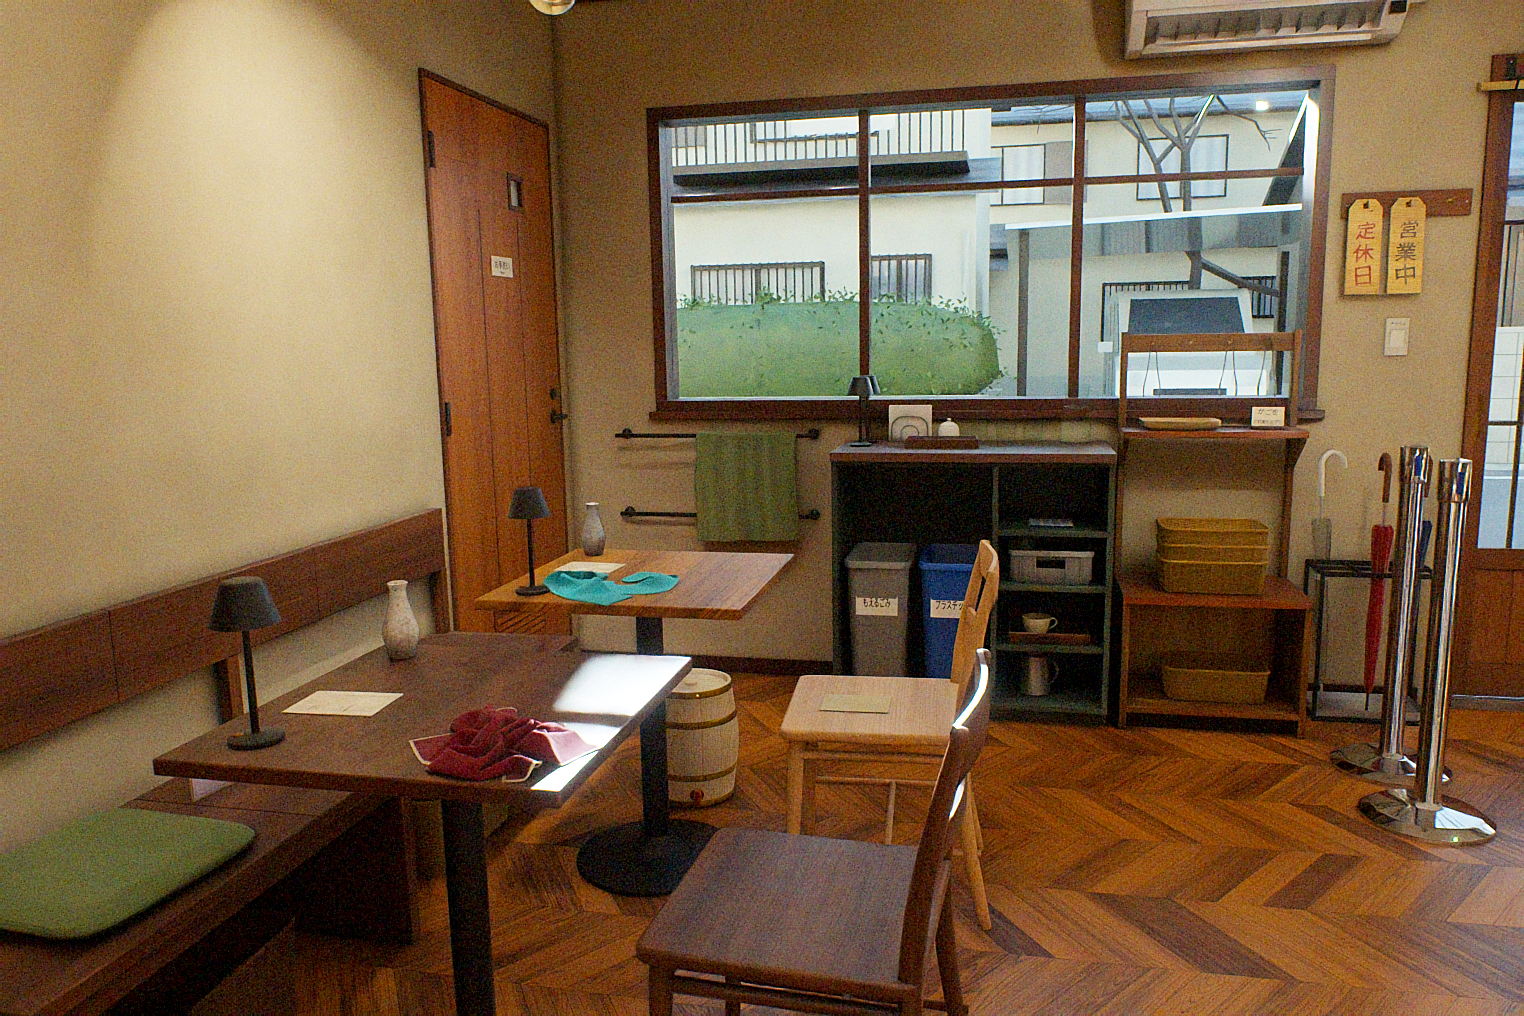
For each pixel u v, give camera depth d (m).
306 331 2.679
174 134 2.242
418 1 3.146
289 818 2.014
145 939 1.614
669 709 3.026
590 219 4.141
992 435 3.946
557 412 4.142
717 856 1.815
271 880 1.947
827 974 1.474
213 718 2.387
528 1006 2.159
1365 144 3.538
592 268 4.170
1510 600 3.749
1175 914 2.452
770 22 3.882
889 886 1.706
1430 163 3.506
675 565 2.761
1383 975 2.201
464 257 3.421
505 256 3.695
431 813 2.919
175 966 2.160
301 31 2.634
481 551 3.568
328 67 2.741
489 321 3.592
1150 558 3.895
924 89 3.806
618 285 4.158
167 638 2.199
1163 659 3.717
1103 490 3.678
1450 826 2.780
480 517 3.557
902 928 1.456
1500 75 3.414
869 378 3.880
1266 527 3.505
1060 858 2.727
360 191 2.888
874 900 1.665
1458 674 3.814
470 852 1.756
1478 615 3.778
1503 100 3.508
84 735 2.050
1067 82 3.698
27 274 1.912
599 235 4.143
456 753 1.451
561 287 4.182
